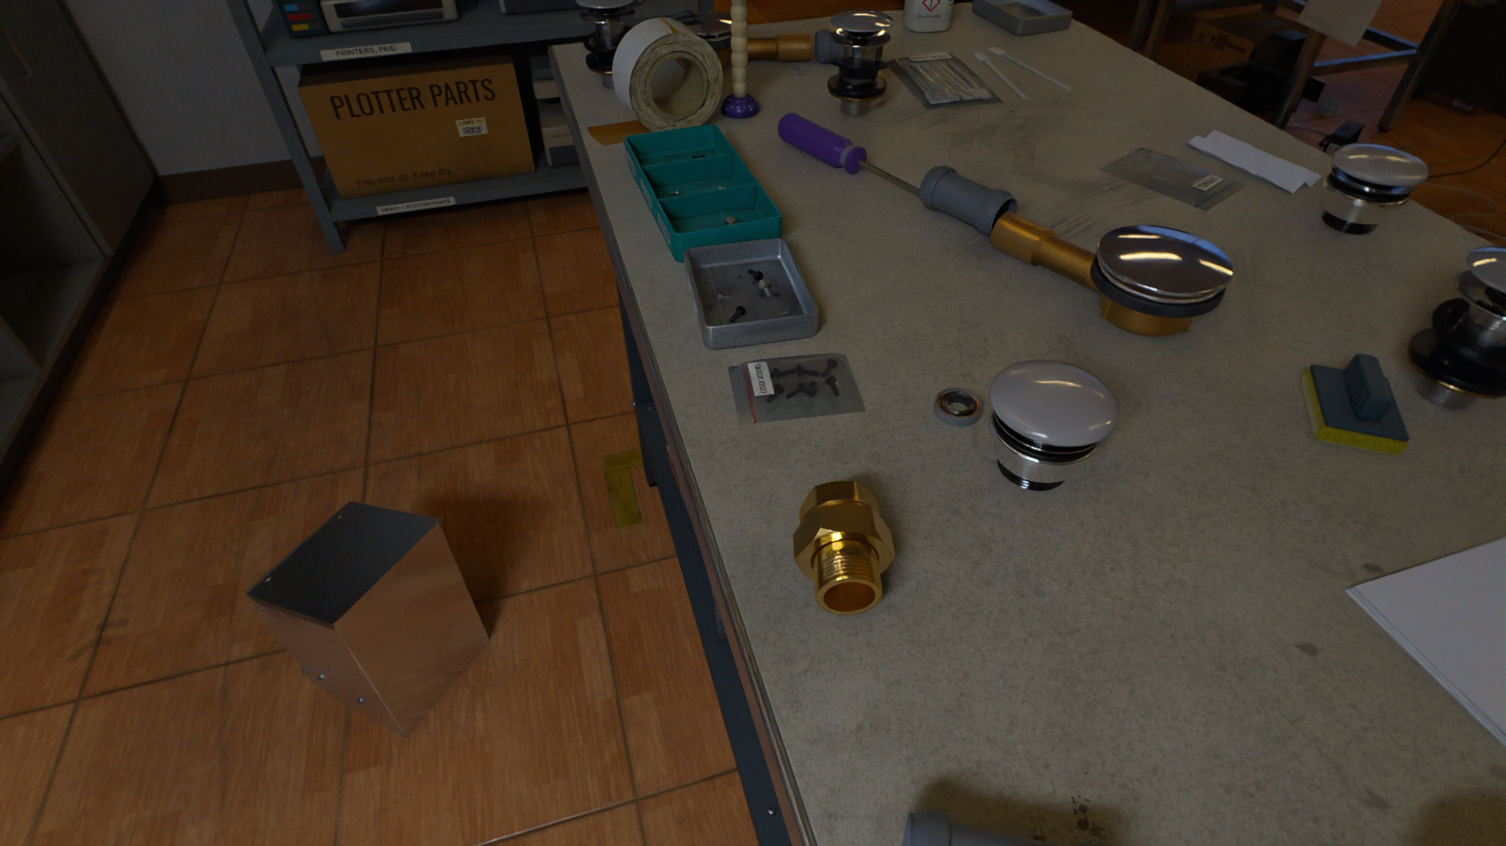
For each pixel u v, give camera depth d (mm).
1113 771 357
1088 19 3621
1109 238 592
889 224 710
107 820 1111
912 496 476
